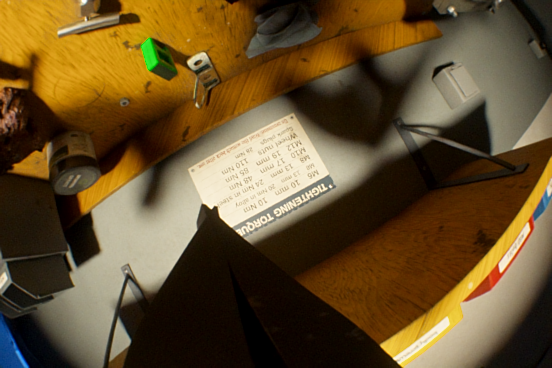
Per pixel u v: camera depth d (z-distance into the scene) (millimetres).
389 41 391
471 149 251
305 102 400
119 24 157
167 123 360
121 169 349
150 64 195
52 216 258
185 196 376
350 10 322
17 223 171
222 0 207
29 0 52
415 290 148
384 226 355
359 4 311
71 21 111
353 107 401
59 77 153
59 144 216
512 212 135
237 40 290
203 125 360
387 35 394
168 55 225
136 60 219
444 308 117
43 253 206
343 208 379
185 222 371
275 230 372
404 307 137
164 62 207
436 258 170
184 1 181
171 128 359
